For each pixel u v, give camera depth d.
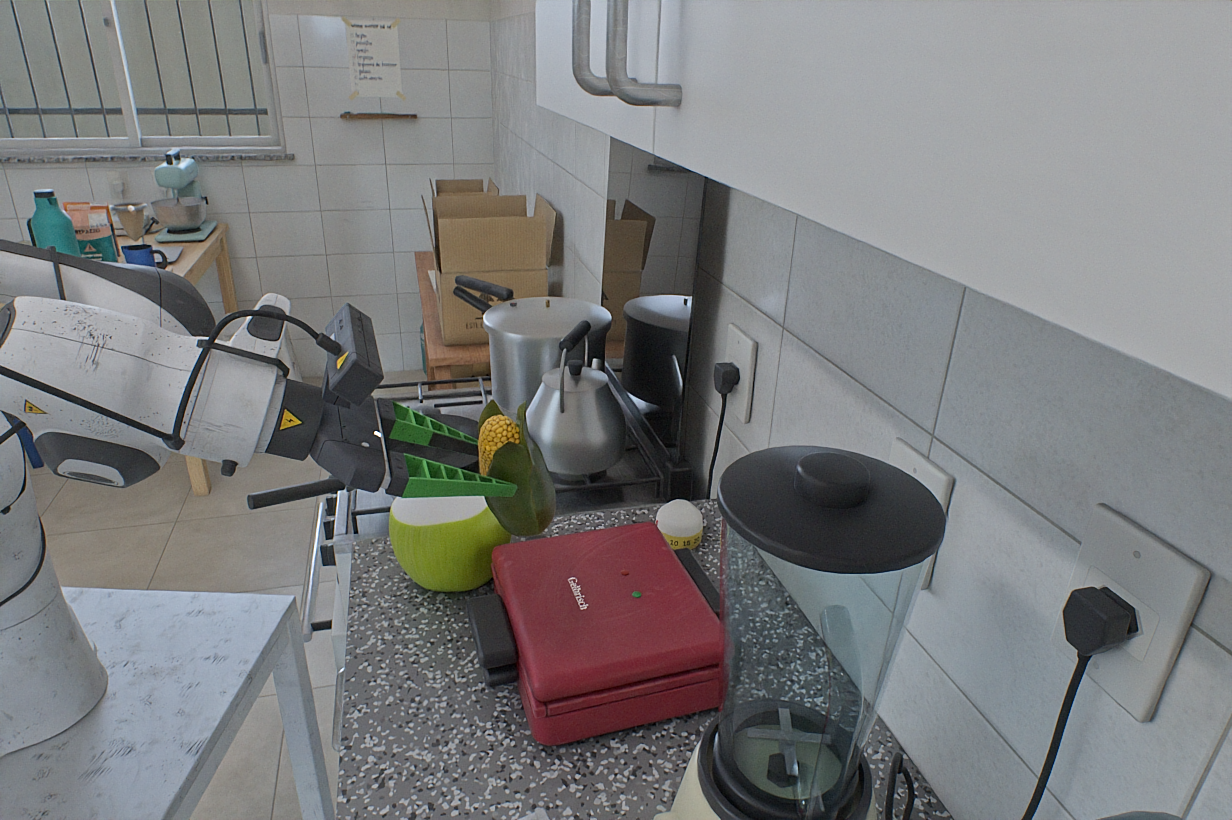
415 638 0.903
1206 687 0.466
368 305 3.746
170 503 2.752
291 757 1.145
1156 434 0.485
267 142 3.405
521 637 0.782
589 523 1.132
